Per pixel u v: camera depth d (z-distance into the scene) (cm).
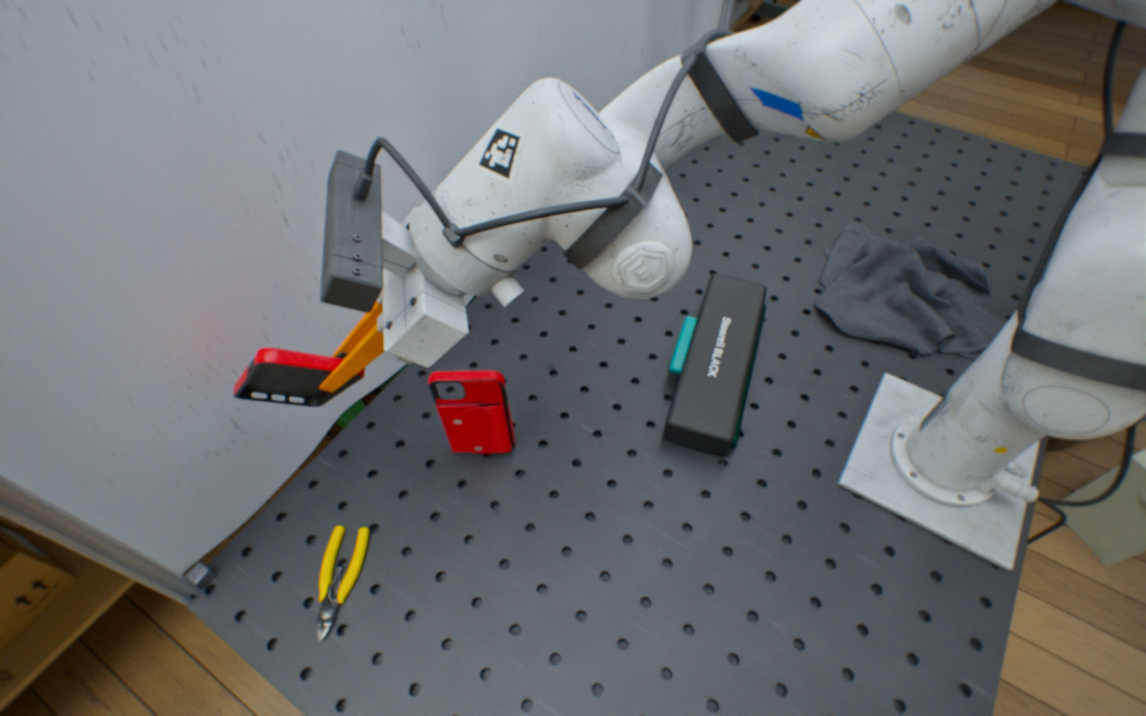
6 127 36.7
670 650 62.1
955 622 63.5
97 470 52.2
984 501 70.6
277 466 71.6
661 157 45.3
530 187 34.4
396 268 39.9
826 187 107.7
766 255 97.3
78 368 46.5
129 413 51.8
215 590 66.1
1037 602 137.9
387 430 78.2
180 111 45.6
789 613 64.2
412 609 64.7
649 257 37.5
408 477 74.1
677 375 83.1
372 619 64.1
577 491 72.8
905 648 62.0
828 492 72.5
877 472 72.9
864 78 32.0
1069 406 46.1
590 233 36.0
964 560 67.4
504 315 89.9
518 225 36.0
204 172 49.3
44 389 45.2
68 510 52.0
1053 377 45.5
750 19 314.3
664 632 63.1
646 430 77.8
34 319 42.4
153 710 126.3
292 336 66.0
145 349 50.6
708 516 70.8
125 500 56.1
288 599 65.5
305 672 62.1
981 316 86.8
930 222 101.8
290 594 65.8
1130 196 40.3
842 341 86.4
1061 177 108.8
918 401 79.0
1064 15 314.1
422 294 38.8
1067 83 273.5
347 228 35.7
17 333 41.9
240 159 51.2
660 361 84.5
